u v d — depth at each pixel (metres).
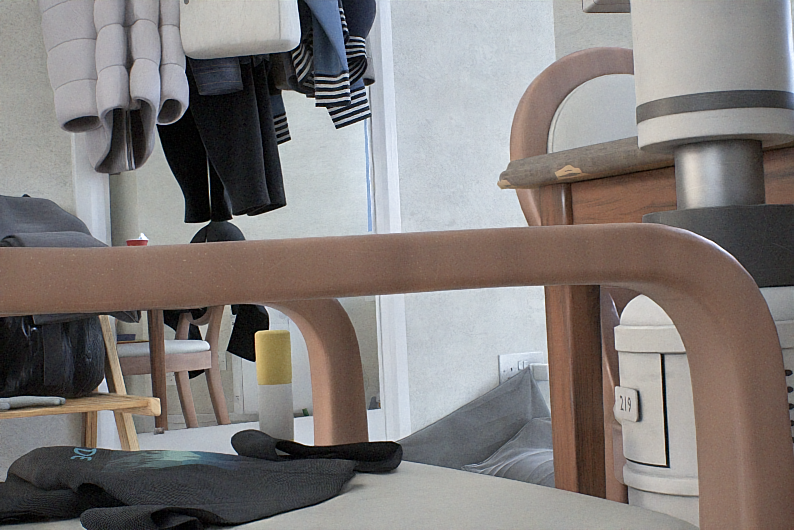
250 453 0.844
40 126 2.682
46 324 2.240
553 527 0.643
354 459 0.886
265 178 2.769
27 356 2.222
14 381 2.226
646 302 0.875
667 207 1.214
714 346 0.630
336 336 1.060
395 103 3.170
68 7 2.559
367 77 2.948
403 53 3.190
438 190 3.228
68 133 2.714
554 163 1.293
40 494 0.713
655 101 0.879
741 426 0.623
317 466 0.781
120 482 0.723
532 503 0.708
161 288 0.504
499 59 3.354
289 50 2.565
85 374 2.288
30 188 2.664
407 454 3.074
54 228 2.507
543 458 2.982
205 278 0.509
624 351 0.885
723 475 0.634
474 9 3.317
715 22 0.853
